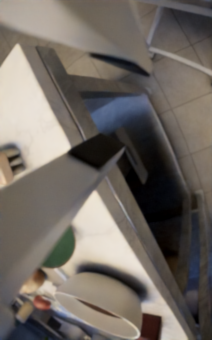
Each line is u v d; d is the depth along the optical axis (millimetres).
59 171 58
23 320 829
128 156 792
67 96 191
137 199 1014
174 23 676
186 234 642
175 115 917
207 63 710
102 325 247
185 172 1031
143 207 1021
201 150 935
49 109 164
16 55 150
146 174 897
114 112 851
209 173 966
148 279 219
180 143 972
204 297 425
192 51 713
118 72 934
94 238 219
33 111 173
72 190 52
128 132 867
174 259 1055
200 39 665
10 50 1129
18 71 158
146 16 710
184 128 927
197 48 694
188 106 865
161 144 826
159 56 802
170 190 906
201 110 842
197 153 952
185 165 1013
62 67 201
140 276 221
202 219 806
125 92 503
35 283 331
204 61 712
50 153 187
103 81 373
